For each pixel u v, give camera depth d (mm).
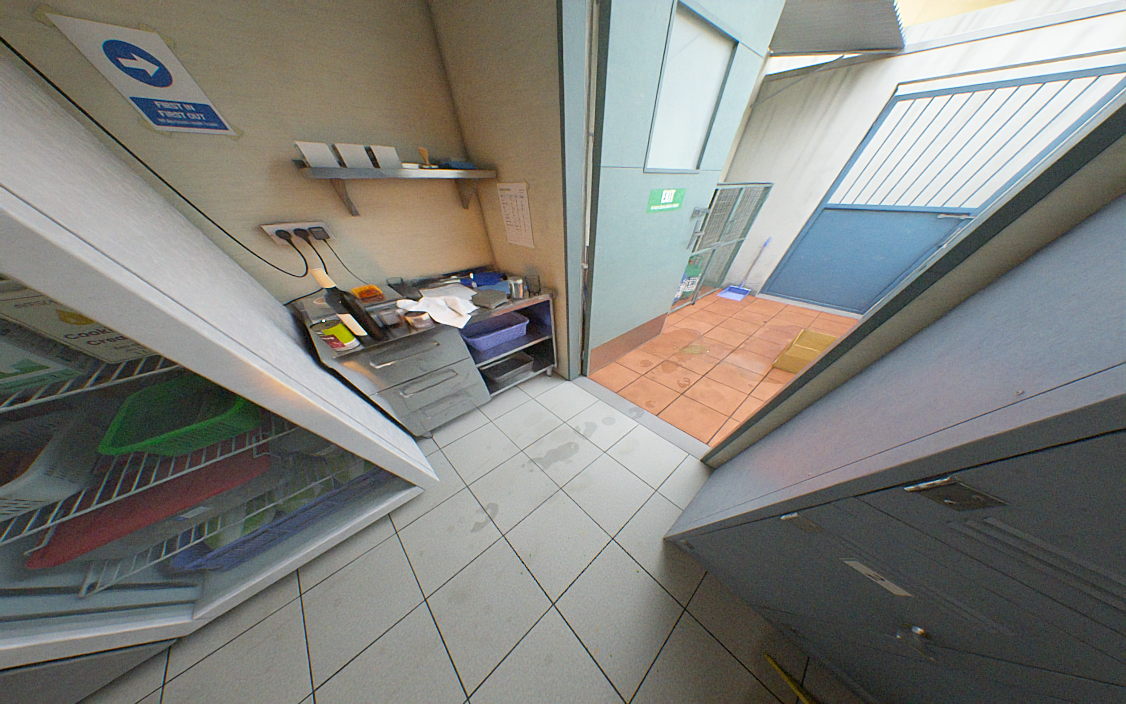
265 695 690
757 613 812
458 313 998
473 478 1191
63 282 295
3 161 296
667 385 1721
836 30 1509
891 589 369
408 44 834
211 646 764
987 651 325
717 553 717
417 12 808
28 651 493
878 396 419
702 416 1492
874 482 296
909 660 435
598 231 1024
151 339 361
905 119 2503
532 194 983
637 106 806
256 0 644
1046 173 335
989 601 287
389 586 874
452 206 1190
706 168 1232
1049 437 188
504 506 1087
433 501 1107
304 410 552
